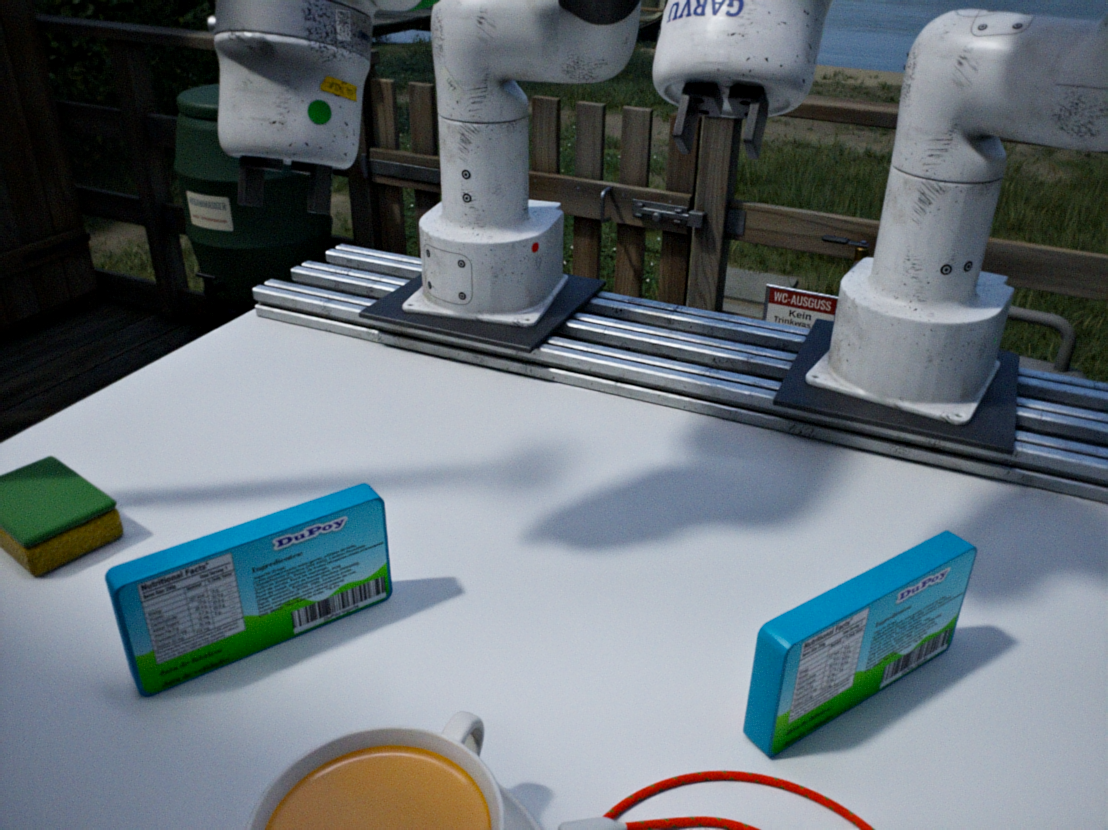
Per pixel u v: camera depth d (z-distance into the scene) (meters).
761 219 2.155
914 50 0.679
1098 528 0.676
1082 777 0.486
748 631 0.575
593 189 2.276
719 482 0.717
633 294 2.378
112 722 0.503
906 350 0.725
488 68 0.795
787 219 2.130
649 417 0.801
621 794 0.470
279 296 0.940
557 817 0.458
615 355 0.837
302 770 0.405
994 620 0.588
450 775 0.411
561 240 0.932
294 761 0.404
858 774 0.484
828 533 0.663
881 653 0.514
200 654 0.527
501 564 0.626
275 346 0.906
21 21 2.738
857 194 6.383
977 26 0.645
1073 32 0.609
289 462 0.728
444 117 0.826
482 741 0.446
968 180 0.679
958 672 0.549
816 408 0.747
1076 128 0.614
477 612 0.585
